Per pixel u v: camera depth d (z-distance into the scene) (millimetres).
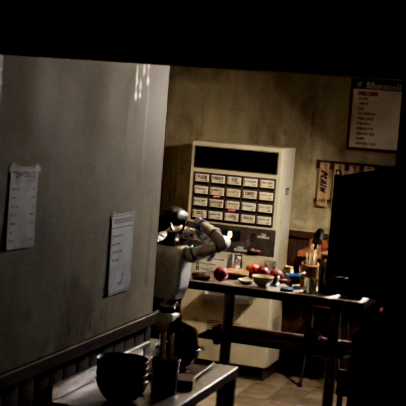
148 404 3865
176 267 5961
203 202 7949
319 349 6111
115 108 4110
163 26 2946
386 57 2766
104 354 3917
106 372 3799
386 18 2760
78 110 3822
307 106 8073
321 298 5956
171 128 8412
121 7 2981
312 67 2811
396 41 2756
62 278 3833
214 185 7925
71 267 3892
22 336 3600
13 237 3471
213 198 7932
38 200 3612
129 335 4452
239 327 6544
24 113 3468
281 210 7888
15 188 3456
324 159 8054
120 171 4210
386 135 7889
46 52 3041
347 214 1539
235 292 6107
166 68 4546
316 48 2820
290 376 8122
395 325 1492
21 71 3424
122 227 4270
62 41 3041
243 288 6091
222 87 8268
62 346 3886
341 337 8085
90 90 3896
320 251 7859
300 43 2832
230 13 2886
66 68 3707
